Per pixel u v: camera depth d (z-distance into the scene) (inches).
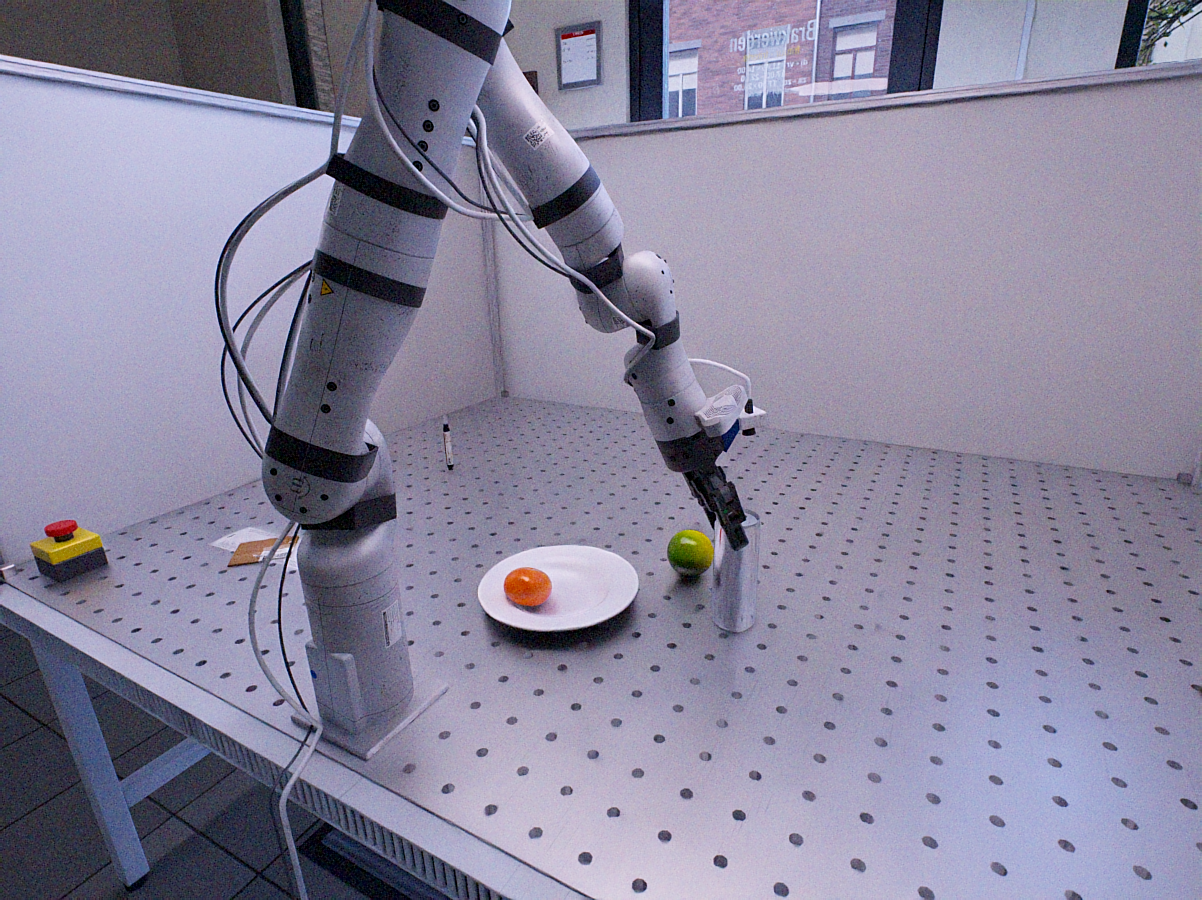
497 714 27.41
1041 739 25.51
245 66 114.27
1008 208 51.05
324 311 20.36
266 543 42.96
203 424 50.06
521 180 22.67
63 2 105.44
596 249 24.16
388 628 25.86
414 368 68.81
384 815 22.86
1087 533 42.44
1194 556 39.25
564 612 34.43
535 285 74.86
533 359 78.17
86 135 41.09
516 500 49.54
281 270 53.99
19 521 40.78
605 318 26.56
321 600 24.39
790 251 60.02
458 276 72.81
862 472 53.85
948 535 42.54
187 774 59.13
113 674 31.37
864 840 21.44
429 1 17.21
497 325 78.95
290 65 112.83
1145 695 27.77
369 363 21.16
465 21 17.73
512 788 23.73
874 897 19.61
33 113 38.67
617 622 33.74
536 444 62.72
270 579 38.70
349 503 23.10
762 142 58.40
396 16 17.27
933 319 55.94
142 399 46.03
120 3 112.28
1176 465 50.71
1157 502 46.94
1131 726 26.08
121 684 31.29
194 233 47.57
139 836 53.05
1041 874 20.20
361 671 25.51
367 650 25.37
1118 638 31.63
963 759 24.62
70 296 41.51
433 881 22.07
